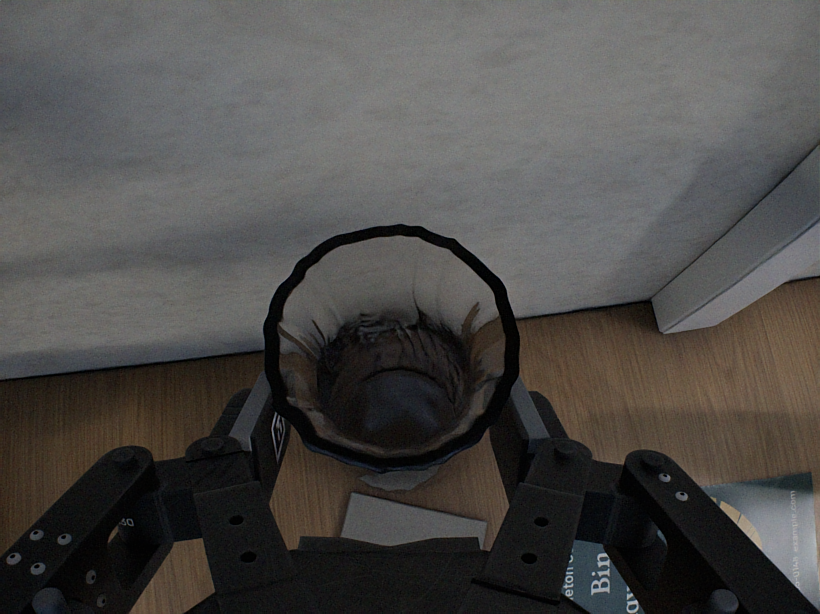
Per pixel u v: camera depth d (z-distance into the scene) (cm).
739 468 31.7
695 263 29.2
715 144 17.7
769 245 22.2
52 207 15.9
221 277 23.3
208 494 8.6
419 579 7.7
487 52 12.7
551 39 12.4
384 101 14.1
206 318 28.0
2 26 9.0
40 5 8.9
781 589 6.7
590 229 23.7
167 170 15.4
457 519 30.5
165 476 10.4
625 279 31.1
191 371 33.9
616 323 35.1
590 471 11.1
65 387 33.4
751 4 11.1
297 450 32.3
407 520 30.5
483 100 14.5
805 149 18.2
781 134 17.1
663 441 32.4
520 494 8.9
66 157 13.7
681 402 33.3
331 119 14.5
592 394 33.5
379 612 7.1
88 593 7.7
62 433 32.3
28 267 19.3
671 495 9.4
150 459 10.2
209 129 14.0
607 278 30.5
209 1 10.0
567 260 27.0
